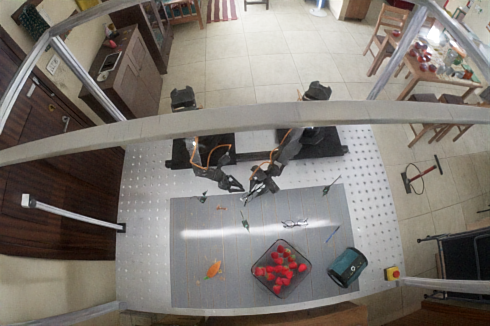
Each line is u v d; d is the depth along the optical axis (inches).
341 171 45.55
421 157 77.31
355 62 101.11
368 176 44.54
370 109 10.69
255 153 46.96
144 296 37.86
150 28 79.38
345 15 115.16
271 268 37.23
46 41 22.14
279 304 35.97
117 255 41.49
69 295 40.42
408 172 75.34
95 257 55.10
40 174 39.23
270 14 122.92
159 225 43.77
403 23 77.03
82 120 57.08
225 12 126.87
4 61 26.22
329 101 11.03
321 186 44.50
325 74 97.98
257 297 36.86
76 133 11.60
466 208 65.35
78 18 21.91
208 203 44.89
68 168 50.09
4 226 26.75
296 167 46.72
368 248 38.50
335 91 93.38
